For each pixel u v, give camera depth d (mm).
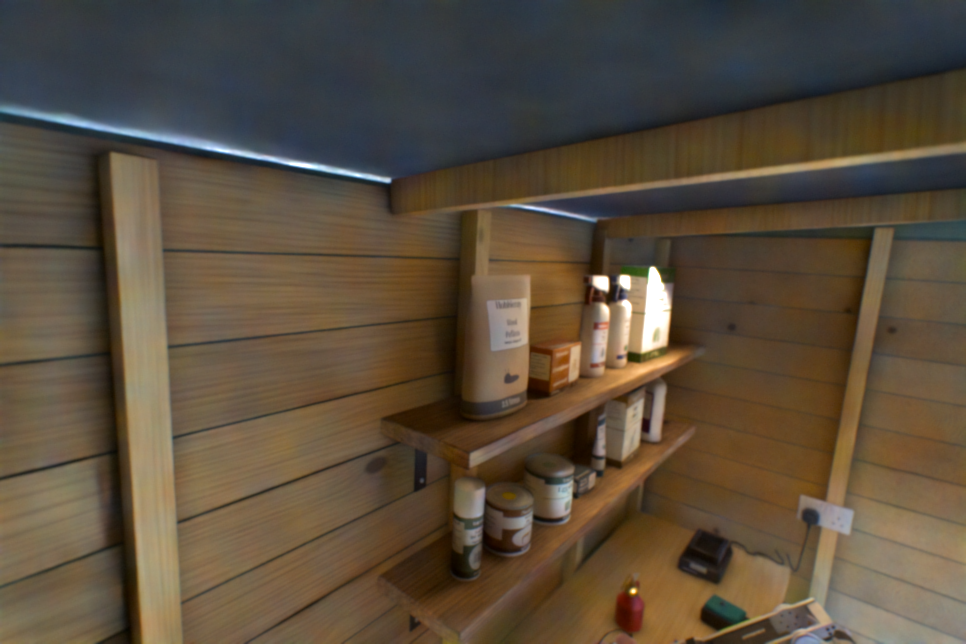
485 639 1298
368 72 393
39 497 524
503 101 461
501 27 323
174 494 592
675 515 1986
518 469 1308
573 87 428
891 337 1508
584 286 1460
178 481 633
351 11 302
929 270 1439
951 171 801
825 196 1057
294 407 751
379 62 375
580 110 488
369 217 810
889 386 1522
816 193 1016
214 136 570
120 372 541
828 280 1595
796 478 1706
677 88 432
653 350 1413
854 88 435
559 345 1022
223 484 680
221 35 331
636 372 1243
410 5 296
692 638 940
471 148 633
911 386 1489
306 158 681
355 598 908
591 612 1413
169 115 495
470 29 325
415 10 301
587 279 1109
